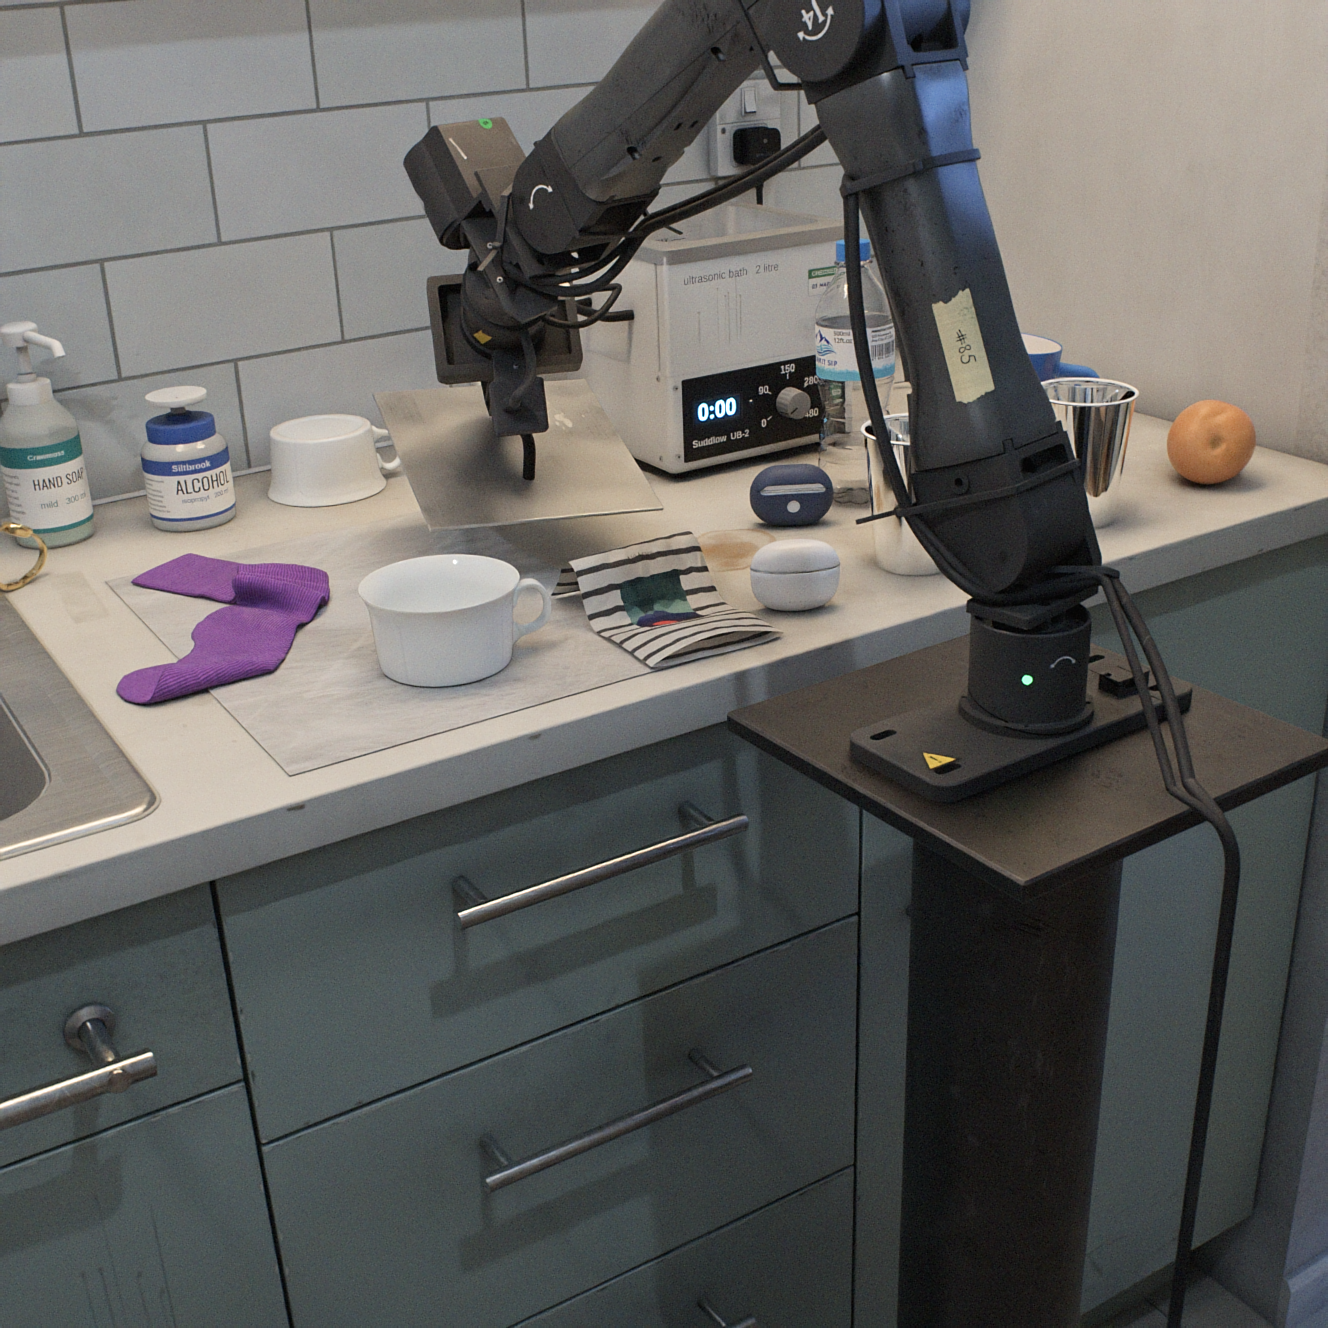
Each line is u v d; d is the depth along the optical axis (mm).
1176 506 1283
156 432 1298
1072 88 1500
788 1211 1263
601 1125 1077
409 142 1443
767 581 1100
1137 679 817
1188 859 1388
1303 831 1468
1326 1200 1638
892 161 798
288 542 1286
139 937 898
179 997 923
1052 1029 897
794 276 1375
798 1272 1295
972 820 796
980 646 853
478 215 1042
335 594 1178
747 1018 1169
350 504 1371
